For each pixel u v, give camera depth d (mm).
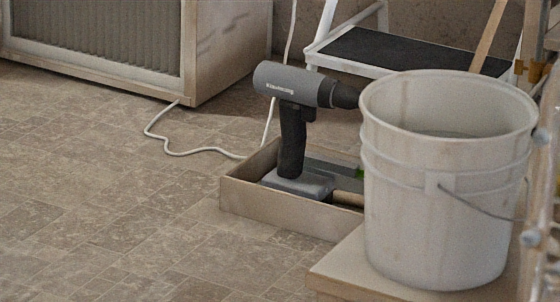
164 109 3336
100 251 2809
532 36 2826
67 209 2947
